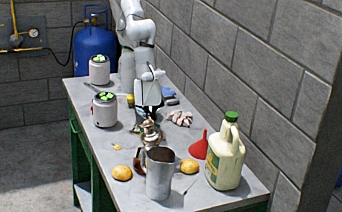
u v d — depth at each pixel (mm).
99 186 2073
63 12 3135
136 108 1972
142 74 1571
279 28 1441
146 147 1537
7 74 3194
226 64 1792
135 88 1609
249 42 1614
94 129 1900
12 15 2975
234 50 1723
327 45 1249
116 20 1924
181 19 2142
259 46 1558
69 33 3226
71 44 3068
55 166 3036
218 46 1833
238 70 1711
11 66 3177
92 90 2210
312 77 1322
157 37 2468
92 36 2998
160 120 2005
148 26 1535
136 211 1480
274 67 1493
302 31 1339
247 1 1592
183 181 1636
